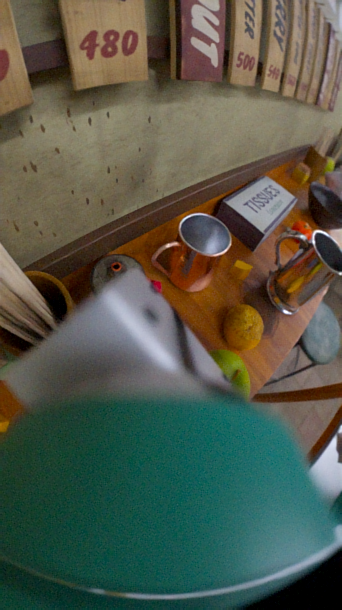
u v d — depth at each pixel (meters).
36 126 0.150
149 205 0.319
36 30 0.080
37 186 0.199
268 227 0.331
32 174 0.185
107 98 0.159
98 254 0.317
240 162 0.368
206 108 0.218
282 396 0.449
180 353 0.056
